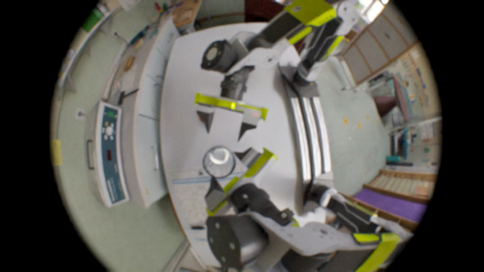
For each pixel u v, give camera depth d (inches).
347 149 48.34
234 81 8.70
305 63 12.78
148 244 15.33
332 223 27.13
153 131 20.14
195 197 16.90
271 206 5.26
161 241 22.35
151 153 18.45
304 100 18.15
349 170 46.80
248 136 18.49
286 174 17.78
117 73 15.00
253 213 4.19
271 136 18.53
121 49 15.07
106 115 8.95
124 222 12.02
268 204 5.36
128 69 14.70
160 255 16.19
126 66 13.79
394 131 50.92
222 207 6.94
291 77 17.79
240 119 18.81
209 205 7.12
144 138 16.92
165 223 31.19
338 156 47.86
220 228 3.07
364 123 50.57
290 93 18.01
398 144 37.39
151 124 19.61
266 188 17.48
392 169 33.21
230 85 8.37
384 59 16.32
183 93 19.35
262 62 7.69
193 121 18.70
